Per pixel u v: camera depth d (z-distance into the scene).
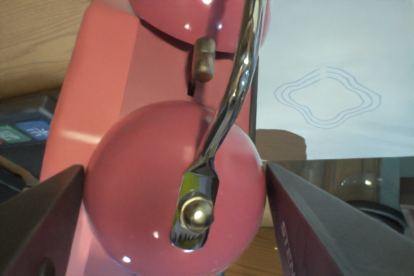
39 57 0.354
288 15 0.240
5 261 0.058
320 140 0.353
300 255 0.076
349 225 0.071
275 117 0.339
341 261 0.060
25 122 0.383
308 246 0.071
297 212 0.077
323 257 0.064
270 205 0.099
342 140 0.344
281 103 0.319
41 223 0.070
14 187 0.692
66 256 0.085
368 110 0.300
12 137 0.424
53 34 0.319
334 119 0.320
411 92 0.272
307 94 0.301
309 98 0.304
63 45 0.329
